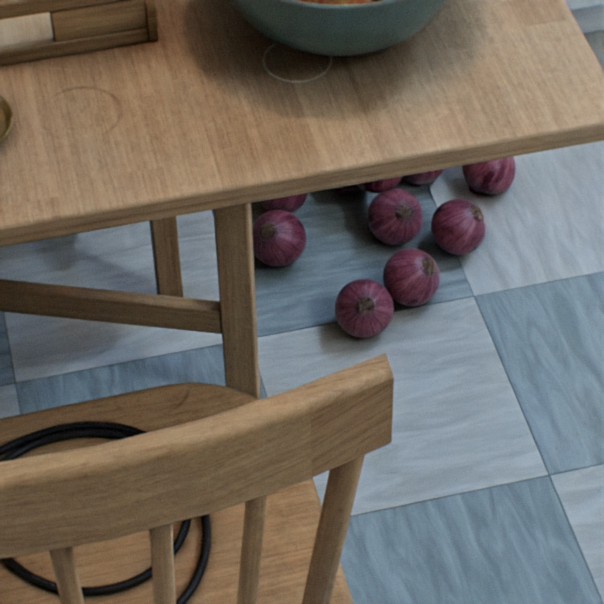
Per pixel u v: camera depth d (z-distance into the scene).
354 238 2.420
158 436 1.070
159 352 2.283
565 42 1.528
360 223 2.440
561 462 2.154
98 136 1.452
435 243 2.412
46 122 1.464
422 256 2.295
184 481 1.088
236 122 1.462
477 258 2.392
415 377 2.249
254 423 1.078
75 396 2.234
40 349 2.289
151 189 1.408
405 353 2.277
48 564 1.517
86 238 2.426
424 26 1.475
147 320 2.114
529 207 2.458
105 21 1.506
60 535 1.093
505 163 2.429
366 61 1.514
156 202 1.402
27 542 1.091
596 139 1.470
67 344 2.294
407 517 2.101
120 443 1.067
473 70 1.504
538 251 2.399
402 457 2.163
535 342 2.287
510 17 1.553
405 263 2.287
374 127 1.456
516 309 2.327
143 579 1.498
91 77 1.503
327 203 2.467
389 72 1.503
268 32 1.465
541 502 2.114
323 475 2.145
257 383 2.174
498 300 2.338
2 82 1.500
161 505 1.098
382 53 1.521
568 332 2.298
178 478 1.084
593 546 2.070
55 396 2.235
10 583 1.504
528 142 1.453
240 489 1.114
